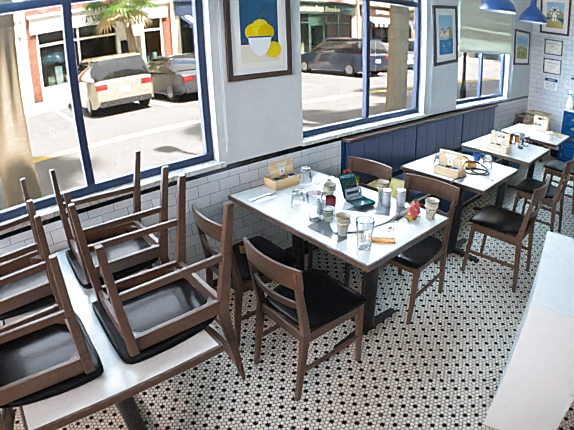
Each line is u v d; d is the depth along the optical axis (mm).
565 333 1329
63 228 2008
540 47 5346
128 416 1430
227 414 1898
